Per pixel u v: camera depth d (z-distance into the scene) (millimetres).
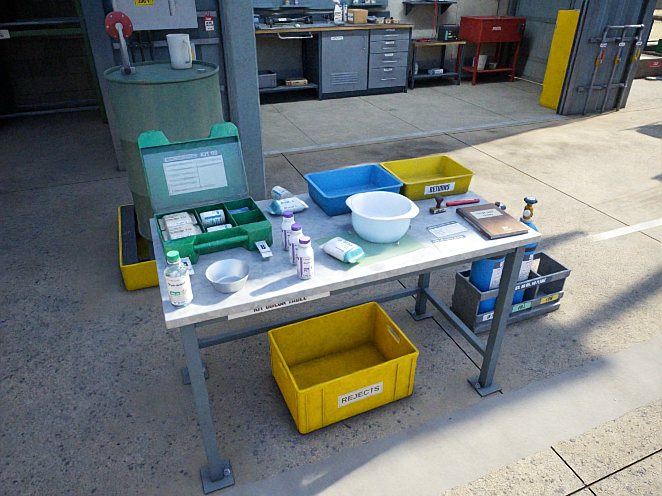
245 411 1859
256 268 1399
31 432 1763
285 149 4527
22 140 4773
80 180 3870
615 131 5124
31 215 3320
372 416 1841
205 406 1413
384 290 2563
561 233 3124
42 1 5296
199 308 1233
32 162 4229
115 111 2375
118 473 1624
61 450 1699
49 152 4459
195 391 1370
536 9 6964
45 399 1901
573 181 3895
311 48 6211
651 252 2918
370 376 1757
